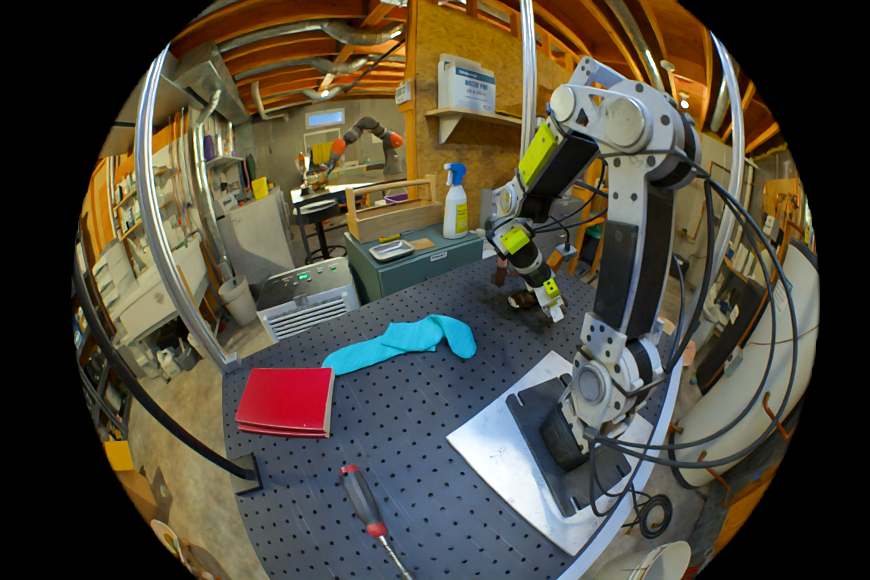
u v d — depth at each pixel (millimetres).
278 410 271
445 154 1077
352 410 322
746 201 897
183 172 819
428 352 426
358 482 211
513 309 527
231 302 1398
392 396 348
